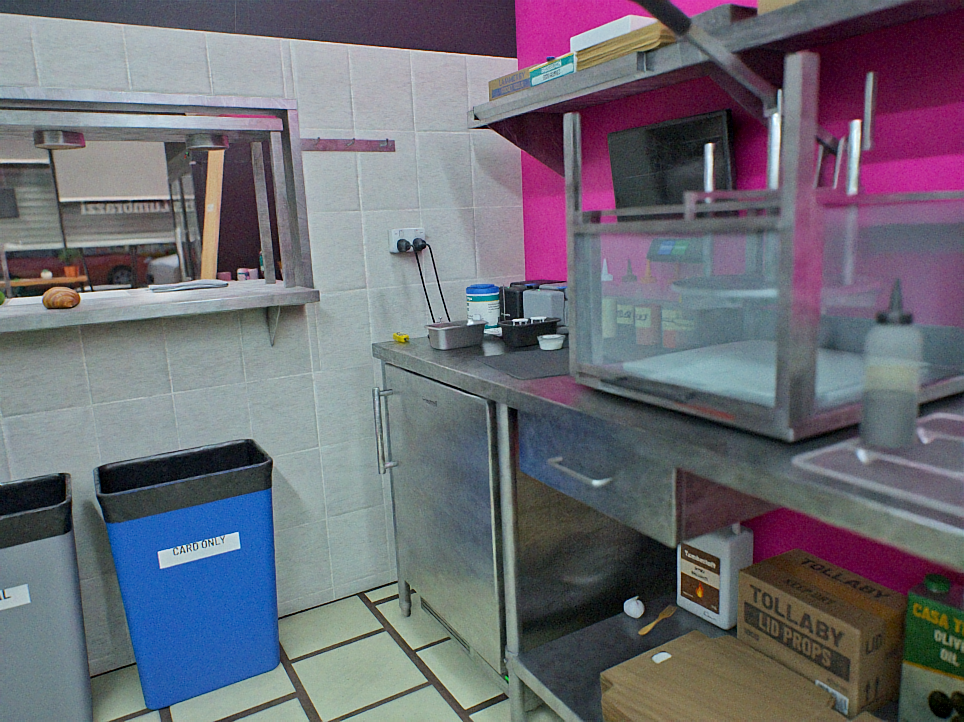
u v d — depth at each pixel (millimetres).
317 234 2204
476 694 1895
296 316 2208
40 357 1878
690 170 1758
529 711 1819
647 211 1216
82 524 1987
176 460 2054
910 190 1396
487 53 2413
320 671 2027
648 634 1715
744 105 1503
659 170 1846
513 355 1812
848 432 1070
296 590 2339
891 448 939
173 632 1871
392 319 2373
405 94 2283
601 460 1267
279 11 2058
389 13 2223
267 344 2175
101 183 7477
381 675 1995
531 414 1447
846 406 1066
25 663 1704
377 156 2265
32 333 1862
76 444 1951
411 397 1949
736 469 975
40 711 1742
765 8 1273
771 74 1531
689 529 1147
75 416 1939
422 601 2243
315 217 2193
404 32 2256
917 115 1366
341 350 2298
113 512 1739
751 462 962
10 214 7186
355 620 2283
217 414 2129
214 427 2130
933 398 1176
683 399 1092
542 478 1445
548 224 2448
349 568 2425
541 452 1435
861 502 821
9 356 1843
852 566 1620
